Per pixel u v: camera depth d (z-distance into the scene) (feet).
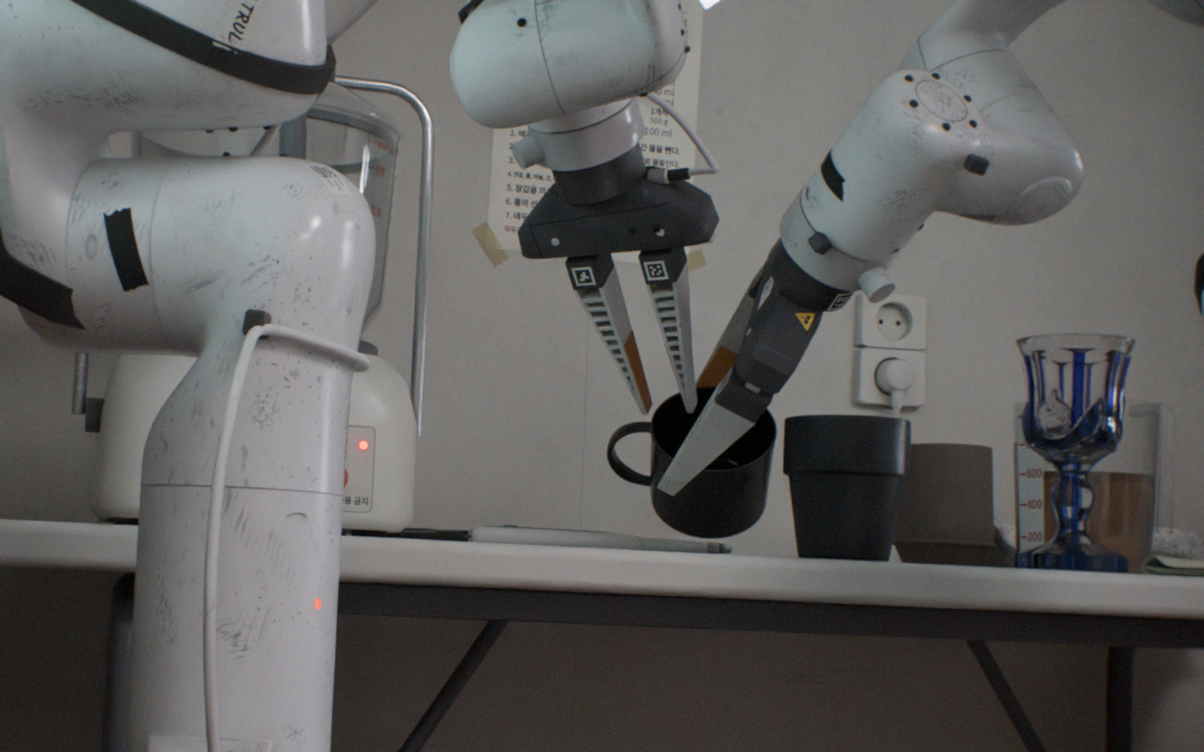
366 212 2.614
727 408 3.777
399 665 5.412
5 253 2.583
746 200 5.722
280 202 2.512
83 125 2.547
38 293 2.584
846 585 3.575
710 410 3.805
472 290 5.534
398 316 5.485
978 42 3.547
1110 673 5.615
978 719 5.748
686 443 3.936
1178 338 5.973
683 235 3.771
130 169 2.607
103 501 3.863
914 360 5.742
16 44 2.455
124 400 3.844
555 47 3.282
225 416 2.283
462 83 3.346
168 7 2.395
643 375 4.154
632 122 3.678
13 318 5.270
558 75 3.301
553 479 5.541
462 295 5.527
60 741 5.213
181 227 2.524
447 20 5.578
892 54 5.851
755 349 3.667
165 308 2.557
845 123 5.803
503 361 5.537
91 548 3.305
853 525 3.698
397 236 5.502
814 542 3.738
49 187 2.564
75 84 2.471
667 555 3.517
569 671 5.509
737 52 5.750
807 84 5.788
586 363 5.586
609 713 5.523
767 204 5.734
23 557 3.283
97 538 3.309
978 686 5.756
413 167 5.526
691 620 3.765
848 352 5.751
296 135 3.792
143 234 2.537
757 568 3.542
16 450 5.246
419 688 5.419
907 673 5.714
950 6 3.542
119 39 2.419
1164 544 4.994
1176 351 5.969
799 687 5.643
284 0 2.421
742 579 3.535
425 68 5.555
